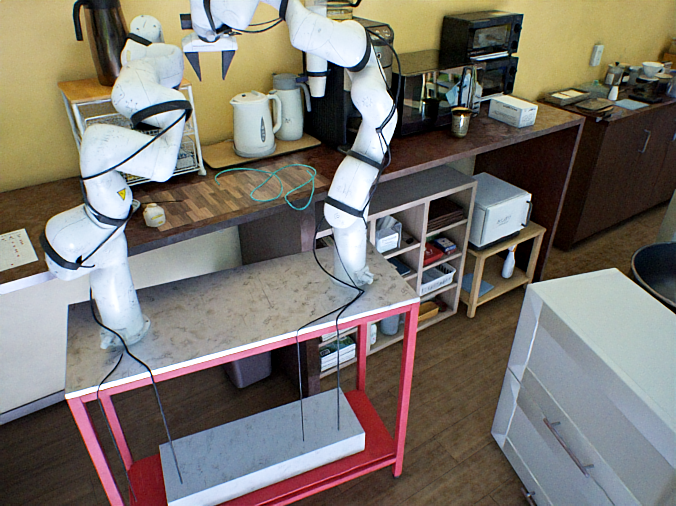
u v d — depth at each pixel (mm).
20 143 1724
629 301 1625
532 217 2820
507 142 2172
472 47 2401
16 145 1720
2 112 1655
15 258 1394
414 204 2176
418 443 2075
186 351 1290
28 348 2069
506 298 2873
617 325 1528
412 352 1592
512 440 1964
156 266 2222
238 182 1801
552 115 2432
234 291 1499
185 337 1333
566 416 1604
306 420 1863
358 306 1441
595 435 1494
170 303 1451
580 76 3289
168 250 2218
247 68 2042
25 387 2140
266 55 2061
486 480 1937
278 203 1670
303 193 1731
